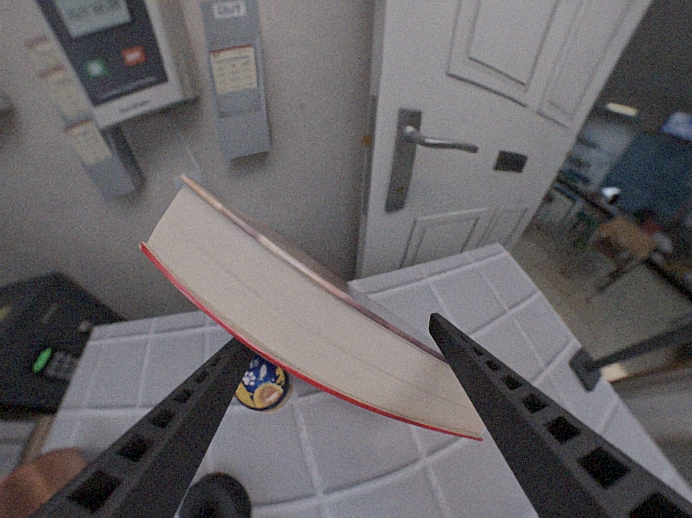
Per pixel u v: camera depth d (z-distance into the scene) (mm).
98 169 247
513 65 227
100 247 402
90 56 113
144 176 351
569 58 217
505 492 108
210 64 242
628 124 2110
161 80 184
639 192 1500
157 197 404
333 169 539
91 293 488
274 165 479
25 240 256
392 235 486
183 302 715
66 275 391
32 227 252
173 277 61
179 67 194
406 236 506
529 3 144
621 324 961
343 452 160
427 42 194
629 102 1379
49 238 295
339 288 79
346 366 75
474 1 148
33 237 266
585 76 254
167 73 182
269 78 321
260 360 208
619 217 835
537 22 166
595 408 144
